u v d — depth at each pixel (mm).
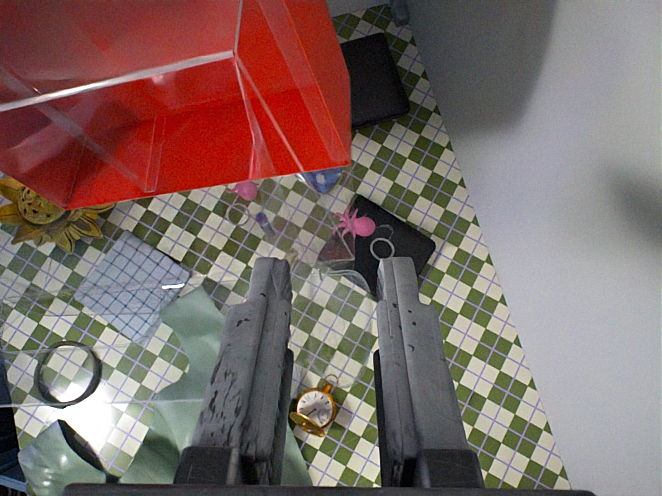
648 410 351
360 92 578
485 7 420
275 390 110
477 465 91
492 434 536
